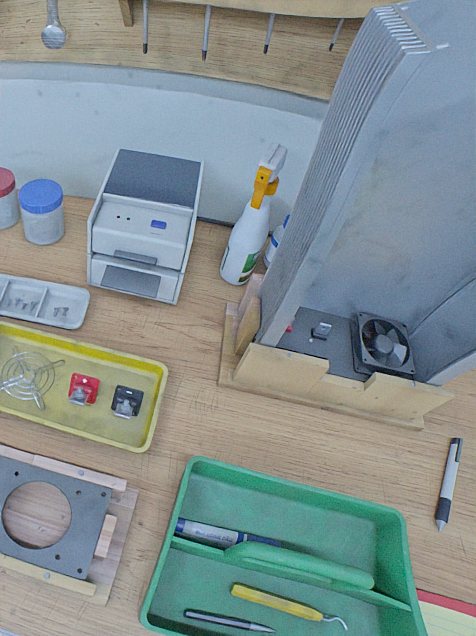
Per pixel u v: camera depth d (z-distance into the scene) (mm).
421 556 370
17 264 724
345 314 495
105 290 665
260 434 497
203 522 449
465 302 368
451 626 334
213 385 547
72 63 596
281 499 441
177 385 556
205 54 446
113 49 529
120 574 437
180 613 396
